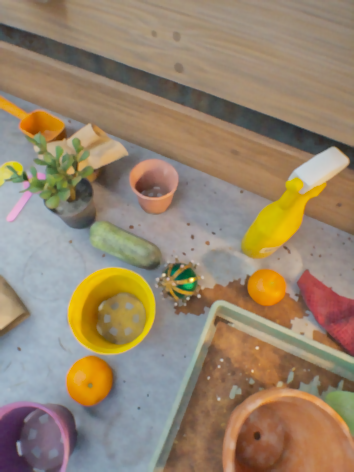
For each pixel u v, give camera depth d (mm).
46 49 700
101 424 408
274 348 453
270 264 523
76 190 503
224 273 513
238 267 519
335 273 519
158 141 588
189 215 562
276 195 560
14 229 538
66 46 662
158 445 359
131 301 485
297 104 411
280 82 395
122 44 460
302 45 343
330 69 351
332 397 354
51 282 496
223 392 425
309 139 575
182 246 533
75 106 615
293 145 603
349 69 341
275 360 446
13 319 467
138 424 410
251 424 405
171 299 490
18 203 560
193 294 495
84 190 502
